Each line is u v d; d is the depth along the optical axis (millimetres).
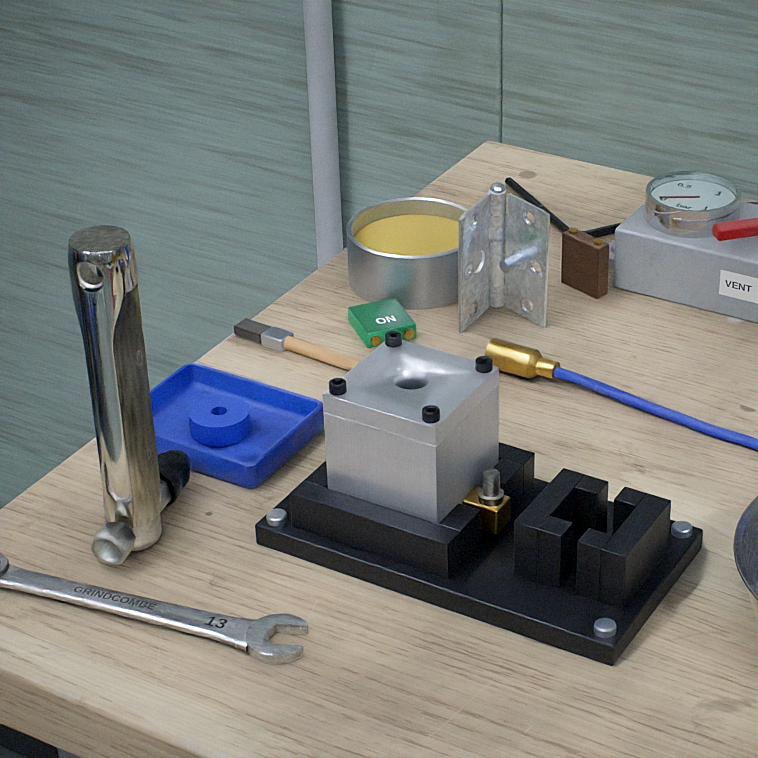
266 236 1466
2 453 1771
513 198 1038
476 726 784
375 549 864
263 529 885
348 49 1337
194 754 777
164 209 1507
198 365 1004
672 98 1226
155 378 1612
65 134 1520
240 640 825
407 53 1313
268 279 1487
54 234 1586
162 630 839
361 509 862
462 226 1021
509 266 1046
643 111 1242
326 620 844
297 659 821
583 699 798
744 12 1171
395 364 872
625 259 1093
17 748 1992
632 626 825
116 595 851
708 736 778
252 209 1459
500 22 1264
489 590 843
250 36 1376
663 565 858
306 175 1415
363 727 784
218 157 1450
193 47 1408
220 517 912
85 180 1535
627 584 826
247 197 1455
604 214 1190
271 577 871
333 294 1102
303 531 882
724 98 1207
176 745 780
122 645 830
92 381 832
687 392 1008
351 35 1330
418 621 843
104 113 1487
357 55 1336
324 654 824
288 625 833
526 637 833
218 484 936
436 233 1115
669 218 1072
